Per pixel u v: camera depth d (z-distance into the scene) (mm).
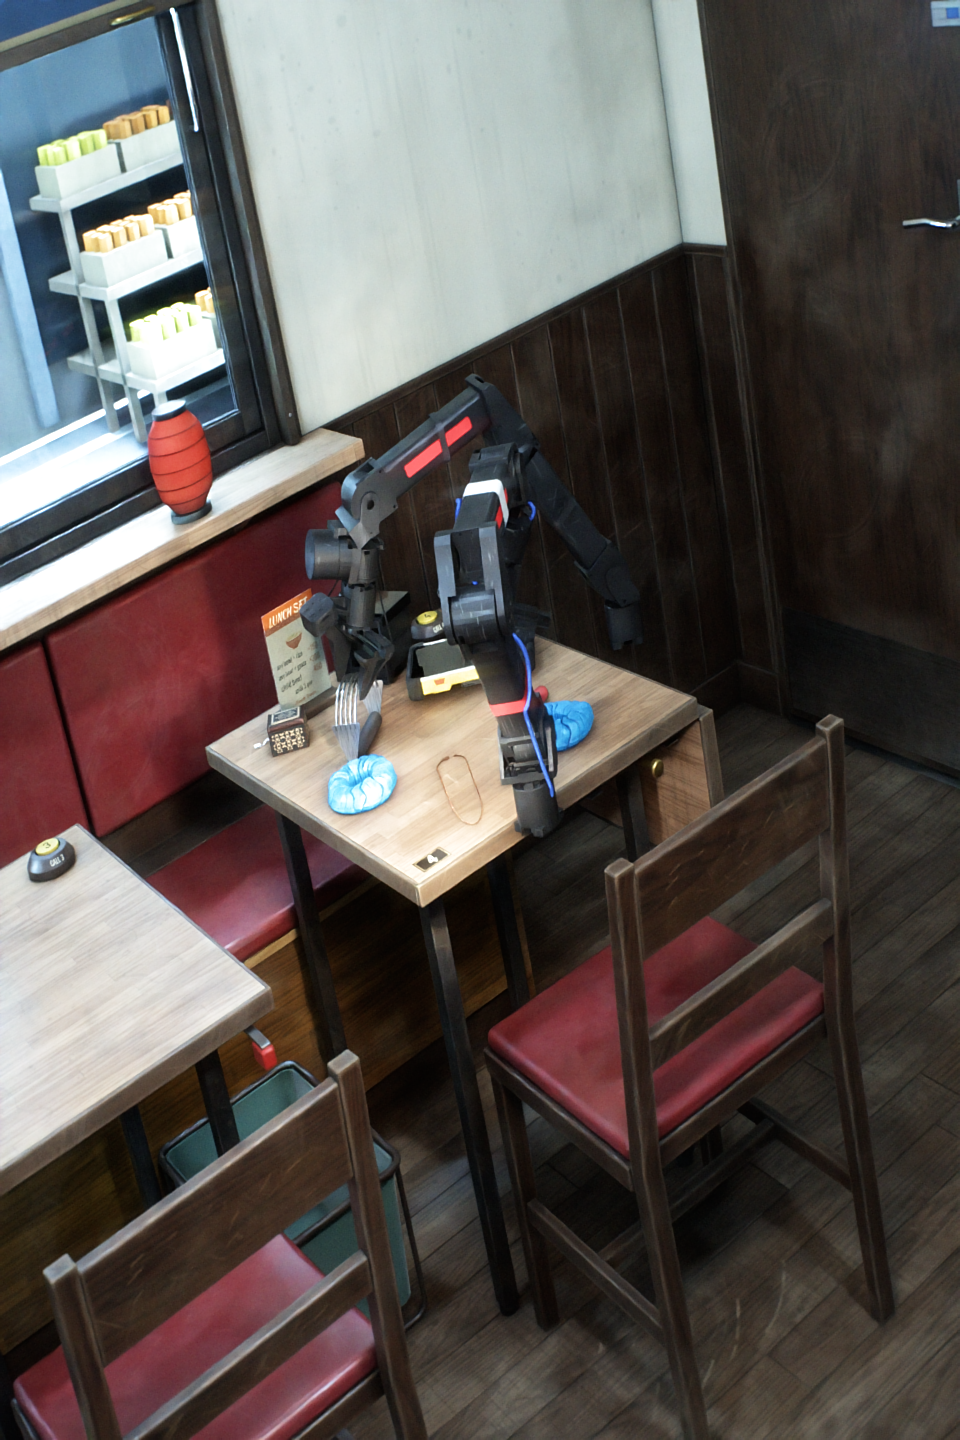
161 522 3304
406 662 3089
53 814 3289
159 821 3461
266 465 3426
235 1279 2338
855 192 3522
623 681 2837
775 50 3583
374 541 2770
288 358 3482
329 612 2725
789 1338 2669
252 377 3482
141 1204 3073
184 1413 1958
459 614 2269
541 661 2976
